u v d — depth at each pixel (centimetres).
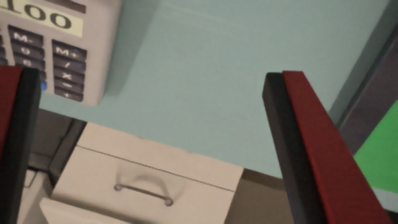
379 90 28.5
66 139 195.0
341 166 7.1
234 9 28.4
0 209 6.4
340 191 6.7
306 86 8.4
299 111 7.9
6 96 7.8
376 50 28.2
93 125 174.1
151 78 37.2
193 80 35.9
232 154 44.7
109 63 35.4
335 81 31.6
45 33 31.9
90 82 36.6
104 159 170.3
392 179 37.3
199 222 165.3
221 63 33.2
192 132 43.0
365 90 28.9
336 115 34.9
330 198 6.6
